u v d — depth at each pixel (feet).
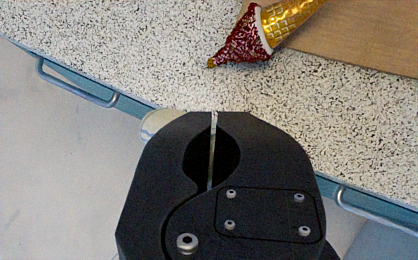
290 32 1.003
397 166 1.108
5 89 4.442
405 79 1.075
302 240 0.320
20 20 1.266
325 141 1.133
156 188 0.386
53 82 1.660
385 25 1.054
